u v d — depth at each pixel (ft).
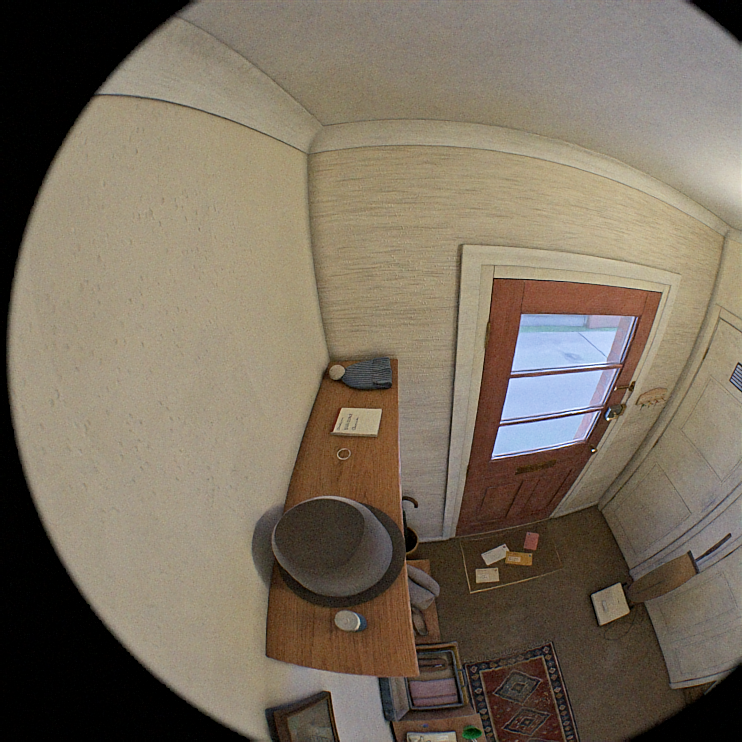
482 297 2.745
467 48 0.605
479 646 3.367
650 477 4.683
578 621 3.544
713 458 3.000
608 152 1.735
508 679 2.442
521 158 2.033
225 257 0.959
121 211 0.286
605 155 1.848
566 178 2.155
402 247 2.382
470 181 2.126
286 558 0.816
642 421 4.603
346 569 0.865
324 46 0.483
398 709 1.263
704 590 1.849
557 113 1.205
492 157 2.015
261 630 0.586
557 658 2.731
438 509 5.001
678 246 2.634
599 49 0.391
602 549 5.248
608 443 4.641
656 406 4.438
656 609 2.834
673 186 1.957
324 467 1.672
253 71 0.470
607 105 0.863
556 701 1.530
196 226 0.702
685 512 3.353
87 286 0.221
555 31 0.371
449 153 1.965
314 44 0.448
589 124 1.238
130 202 0.312
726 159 0.675
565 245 2.543
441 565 5.356
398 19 0.385
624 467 5.650
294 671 0.550
